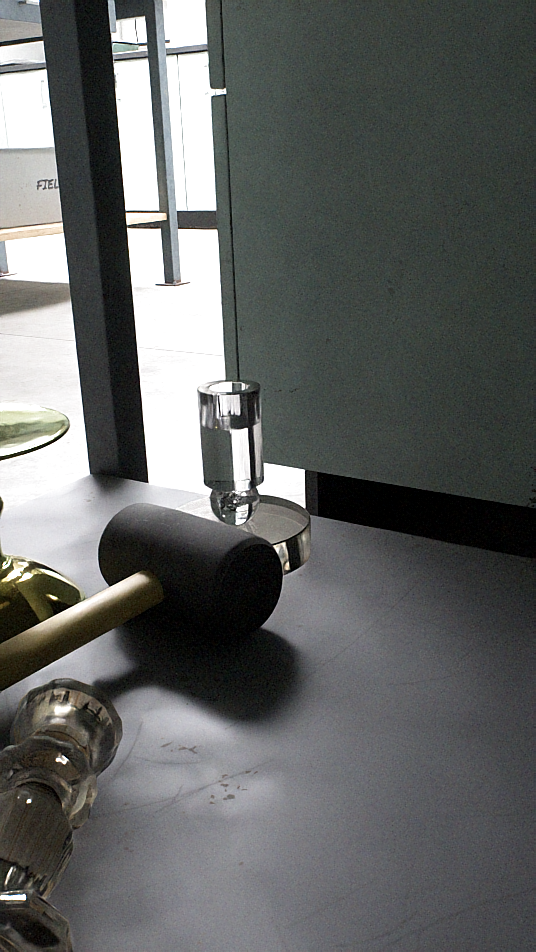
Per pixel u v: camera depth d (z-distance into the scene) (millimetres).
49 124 5203
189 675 464
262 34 762
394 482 827
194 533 493
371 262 773
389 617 514
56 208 2544
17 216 2432
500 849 342
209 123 4651
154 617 524
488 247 717
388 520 1009
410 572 567
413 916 314
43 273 3303
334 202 774
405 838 349
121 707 439
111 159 693
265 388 871
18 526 661
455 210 722
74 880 335
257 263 833
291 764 394
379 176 746
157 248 4033
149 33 2647
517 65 665
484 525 986
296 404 858
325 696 442
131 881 333
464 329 748
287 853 344
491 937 304
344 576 565
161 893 327
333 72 740
